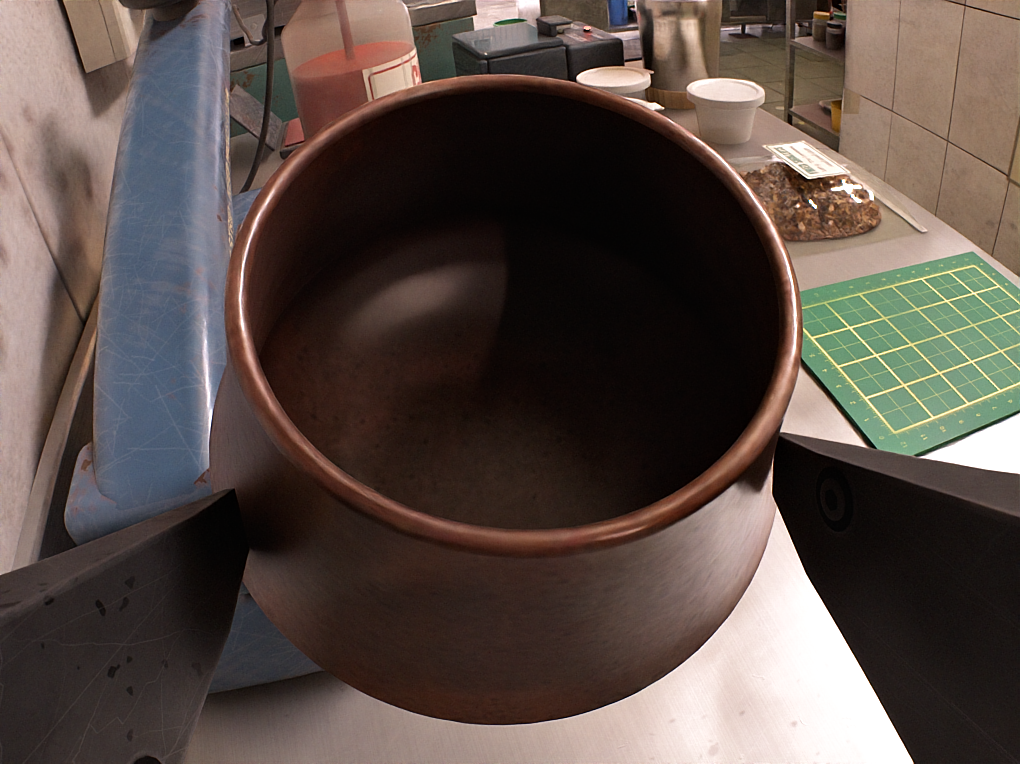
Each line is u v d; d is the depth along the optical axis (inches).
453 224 5.81
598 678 3.83
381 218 5.12
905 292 14.63
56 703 2.13
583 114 4.16
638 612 3.41
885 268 15.66
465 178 4.99
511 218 5.82
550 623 3.21
